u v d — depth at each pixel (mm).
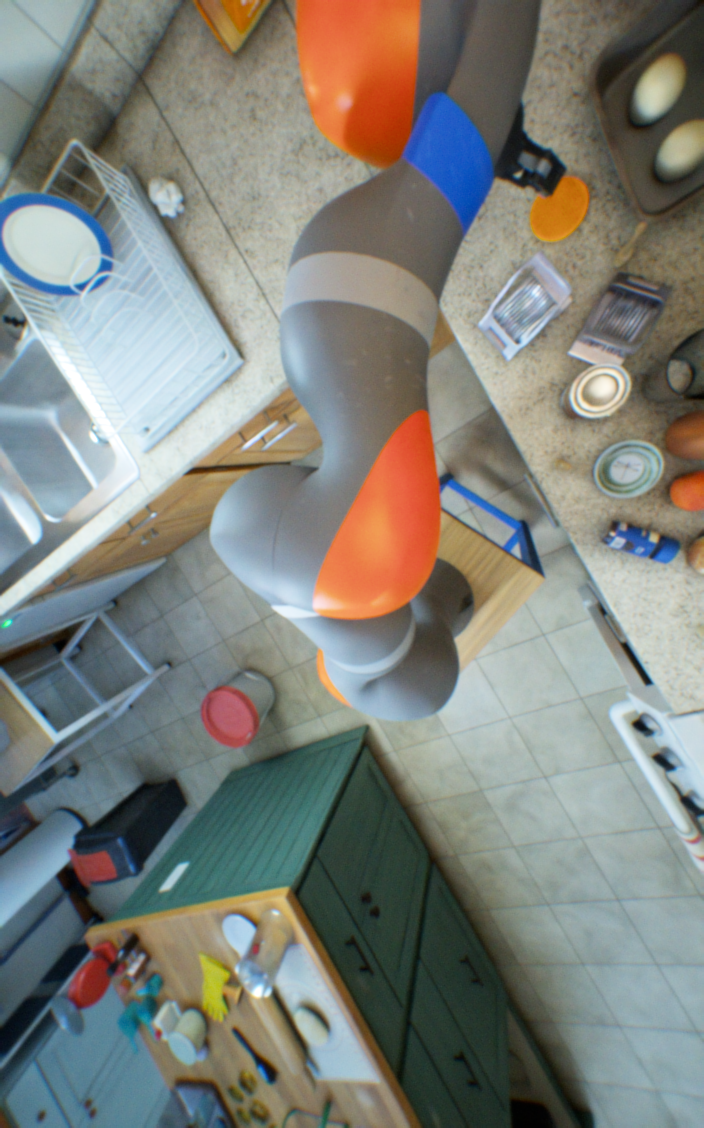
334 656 510
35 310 1088
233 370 941
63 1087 2737
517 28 294
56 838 3105
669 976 1921
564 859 1958
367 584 325
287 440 1436
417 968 1691
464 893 2198
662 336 679
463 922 2059
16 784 2059
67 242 878
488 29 284
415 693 655
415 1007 1590
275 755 2431
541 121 670
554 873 1992
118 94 869
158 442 1065
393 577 322
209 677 2464
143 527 1478
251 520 350
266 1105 1584
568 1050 2199
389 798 2018
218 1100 1661
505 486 1653
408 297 322
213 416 992
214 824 2086
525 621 1754
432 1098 1486
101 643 2714
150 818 2544
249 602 2230
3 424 1295
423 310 334
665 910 1854
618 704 992
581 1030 2145
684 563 741
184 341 963
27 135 866
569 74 649
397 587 329
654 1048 2030
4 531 1540
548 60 654
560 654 1738
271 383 922
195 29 809
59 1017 1600
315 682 2207
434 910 1921
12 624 1684
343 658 505
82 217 840
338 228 311
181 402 982
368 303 312
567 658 1733
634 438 721
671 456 711
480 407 1615
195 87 832
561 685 1768
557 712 1802
